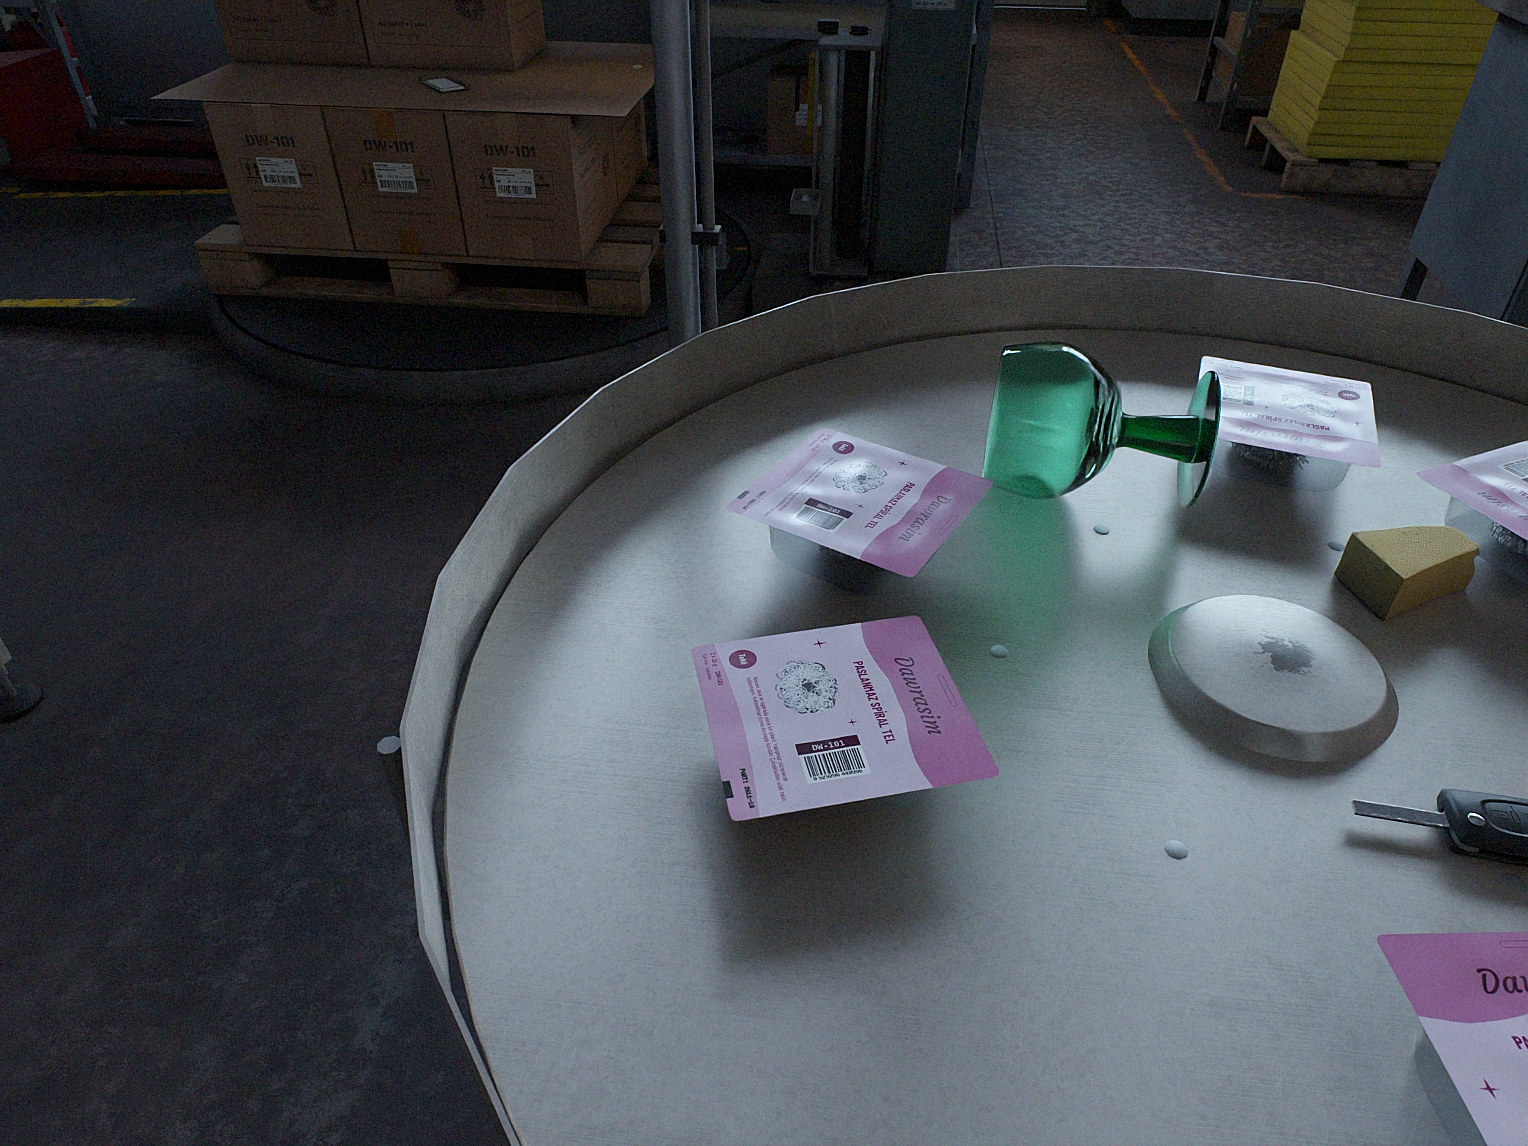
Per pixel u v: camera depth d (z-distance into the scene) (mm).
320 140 2546
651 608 669
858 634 607
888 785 518
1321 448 753
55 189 3749
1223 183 3874
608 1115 418
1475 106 2356
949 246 3027
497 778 557
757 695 566
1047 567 705
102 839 1498
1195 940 482
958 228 3484
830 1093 426
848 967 470
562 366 2533
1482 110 2326
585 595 679
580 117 2547
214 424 2433
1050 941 481
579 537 730
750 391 900
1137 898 500
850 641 602
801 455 741
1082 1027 449
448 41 2754
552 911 492
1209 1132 415
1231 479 793
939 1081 430
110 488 2217
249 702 1717
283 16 2764
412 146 2528
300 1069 1237
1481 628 658
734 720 552
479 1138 1176
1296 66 3887
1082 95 4891
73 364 2669
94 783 1580
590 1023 449
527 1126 415
